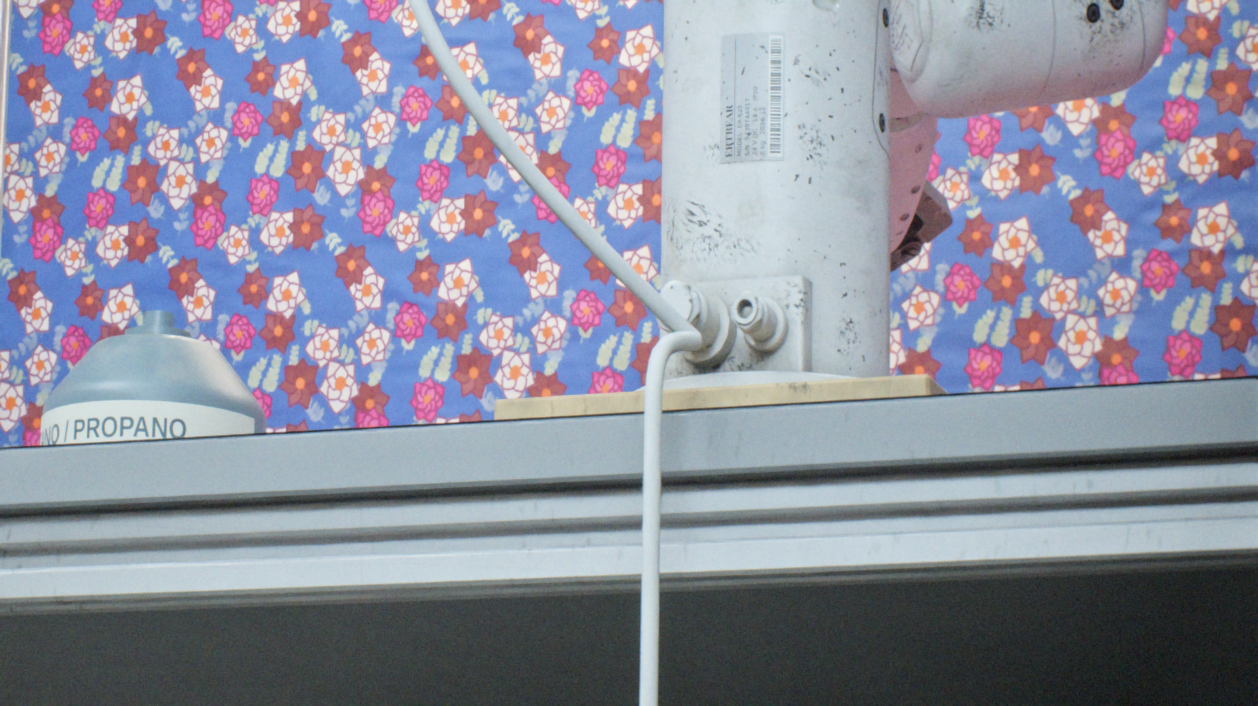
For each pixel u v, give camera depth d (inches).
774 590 65.14
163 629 71.61
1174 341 105.39
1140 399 53.37
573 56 114.42
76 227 120.18
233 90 118.86
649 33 113.57
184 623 70.83
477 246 114.49
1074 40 69.51
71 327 119.55
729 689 76.52
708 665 73.54
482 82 115.47
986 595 64.93
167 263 118.62
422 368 114.44
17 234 120.99
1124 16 69.91
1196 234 105.72
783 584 56.37
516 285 113.73
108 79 120.75
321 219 116.76
